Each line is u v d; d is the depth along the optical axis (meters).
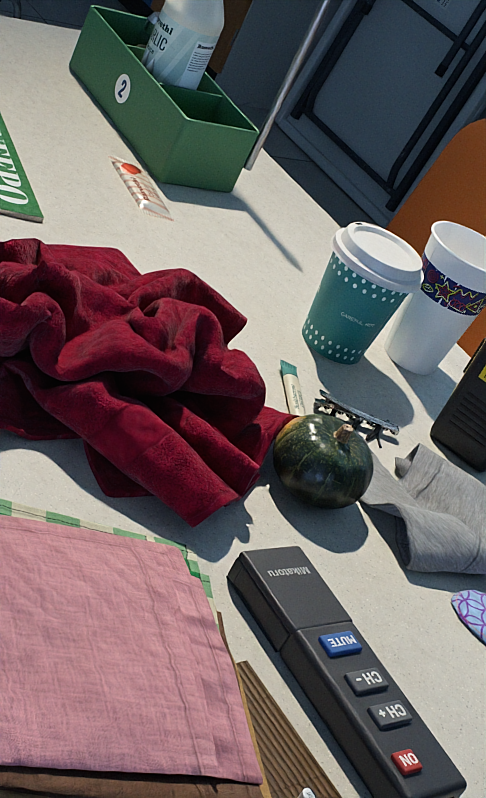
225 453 0.830
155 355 0.819
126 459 0.800
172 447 0.801
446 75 3.376
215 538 0.812
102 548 0.739
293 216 1.289
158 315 0.859
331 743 0.709
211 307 0.980
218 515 0.833
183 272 0.959
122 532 0.773
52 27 1.426
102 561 0.724
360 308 1.039
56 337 0.811
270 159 1.389
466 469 1.024
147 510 0.805
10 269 0.839
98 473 0.806
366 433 1.002
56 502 0.773
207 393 0.874
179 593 0.735
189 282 0.964
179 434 0.835
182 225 1.160
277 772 0.668
